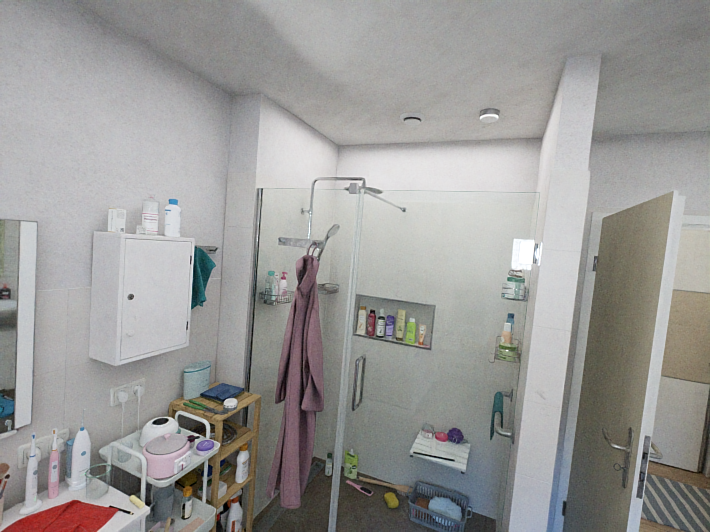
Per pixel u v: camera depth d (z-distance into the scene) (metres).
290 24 1.237
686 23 1.065
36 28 1.130
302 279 1.660
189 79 1.665
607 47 1.214
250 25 1.263
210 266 1.750
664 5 1.000
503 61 1.355
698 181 1.862
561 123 1.305
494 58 1.340
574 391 2.088
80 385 1.352
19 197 1.134
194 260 1.711
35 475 1.145
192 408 1.667
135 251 1.328
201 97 1.738
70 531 1.057
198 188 1.777
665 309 1.211
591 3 1.017
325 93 1.783
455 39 1.242
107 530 1.098
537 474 1.354
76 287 1.313
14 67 1.091
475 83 1.546
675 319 3.049
